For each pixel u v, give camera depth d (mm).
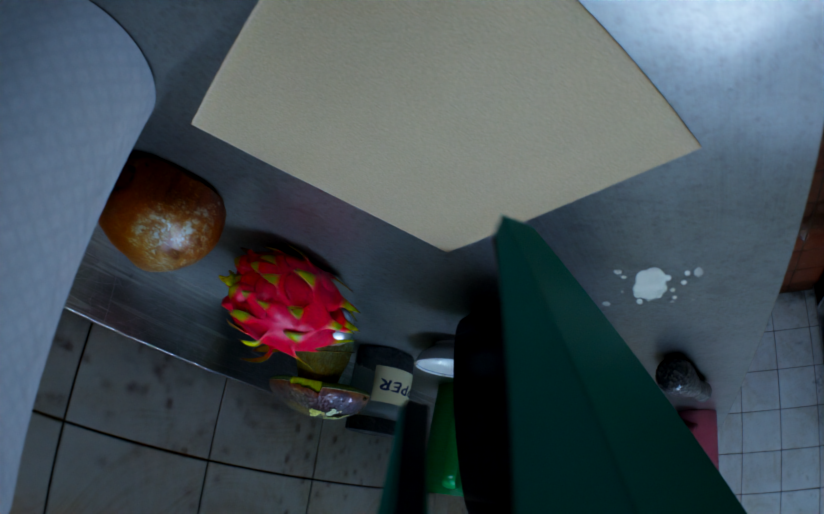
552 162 243
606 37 167
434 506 963
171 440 495
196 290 534
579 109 205
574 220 294
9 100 143
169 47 202
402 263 390
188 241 305
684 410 841
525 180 261
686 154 219
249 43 198
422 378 799
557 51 178
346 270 420
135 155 295
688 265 321
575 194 265
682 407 813
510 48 181
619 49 171
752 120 187
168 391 505
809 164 200
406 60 195
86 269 415
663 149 216
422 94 213
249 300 357
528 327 54
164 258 302
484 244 341
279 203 330
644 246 308
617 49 171
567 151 233
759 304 362
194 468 513
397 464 97
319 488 689
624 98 193
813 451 1592
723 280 333
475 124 226
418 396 917
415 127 234
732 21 145
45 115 156
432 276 405
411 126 234
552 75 189
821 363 1740
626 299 391
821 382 1703
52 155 161
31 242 154
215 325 551
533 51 180
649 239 299
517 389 50
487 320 424
